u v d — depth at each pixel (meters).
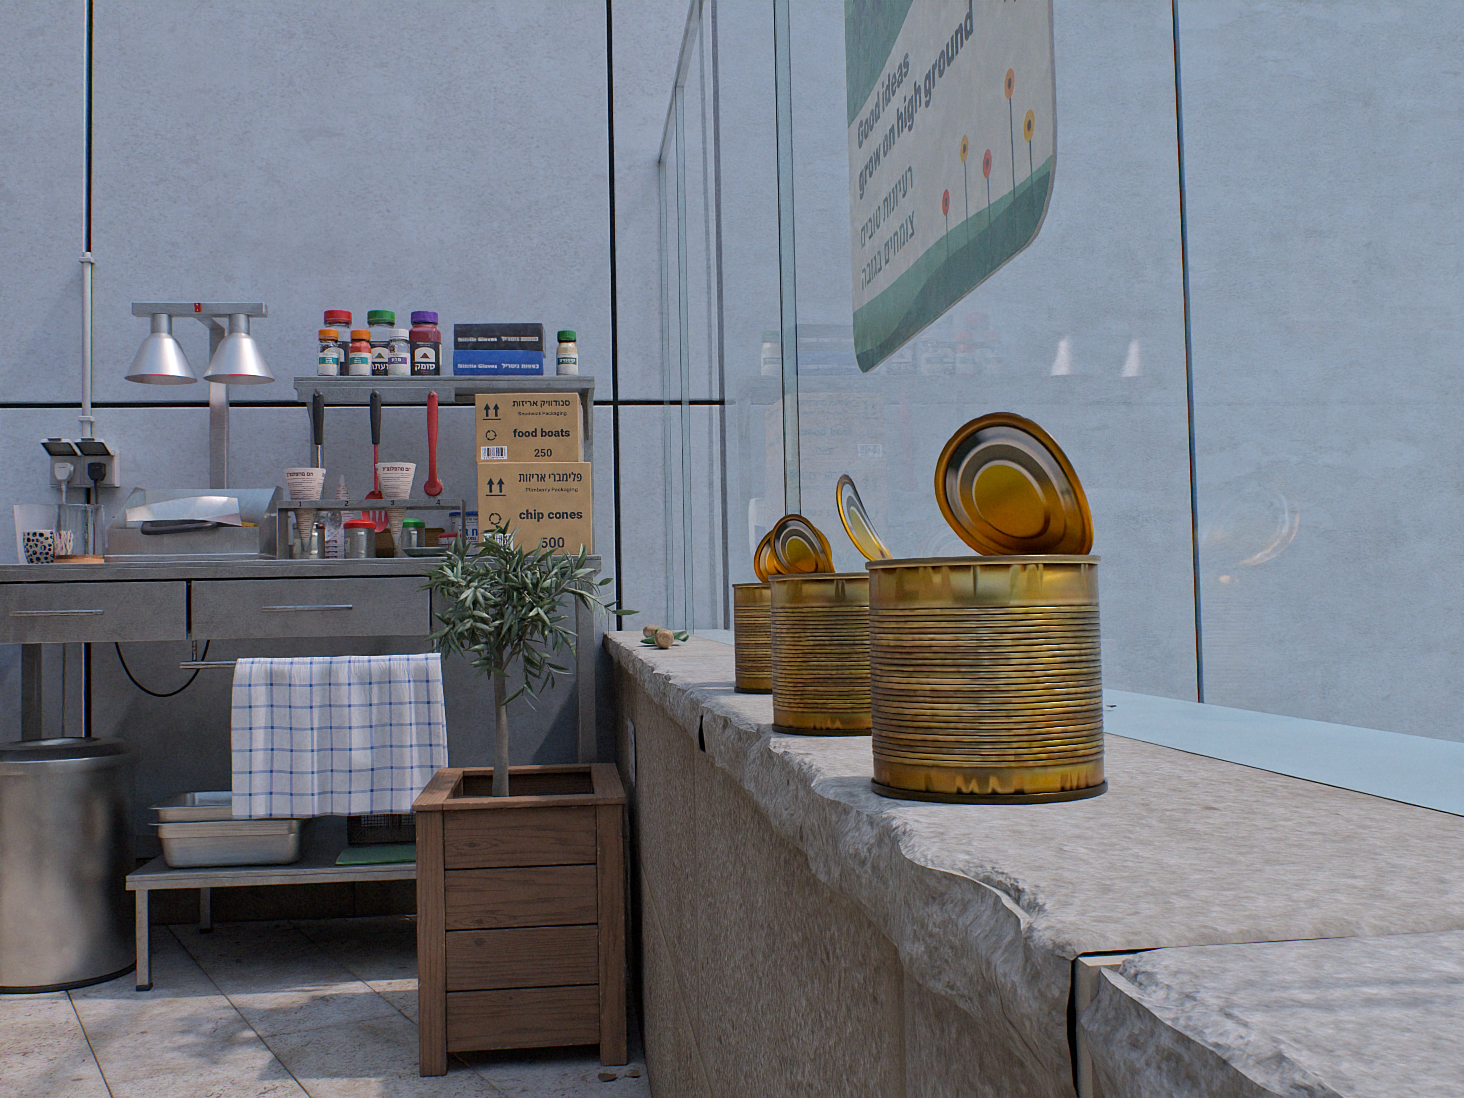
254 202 3.488
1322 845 0.368
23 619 2.764
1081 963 0.271
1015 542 0.515
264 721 2.767
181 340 3.451
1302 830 0.392
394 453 3.502
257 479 3.458
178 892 3.390
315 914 3.427
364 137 3.529
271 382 3.240
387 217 3.526
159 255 3.454
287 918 3.611
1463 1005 0.224
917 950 0.381
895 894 0.425
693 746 1.356
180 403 3.463
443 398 3.214
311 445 3.385
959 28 0.893
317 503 2.868
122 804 2.927
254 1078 2.257
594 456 3.562
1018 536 0.510
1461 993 0.231
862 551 0.697
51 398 3.407
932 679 0.463
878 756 0.486
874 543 0.741
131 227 3.449
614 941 2.298
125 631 2.786
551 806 2.302
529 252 3.566
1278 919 0.287
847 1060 0.617
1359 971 0.247
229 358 3.126
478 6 3.579
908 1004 0.511
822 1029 0.683
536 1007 2.283
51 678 3.377
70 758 2.821
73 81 3.448
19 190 3.420
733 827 1.042
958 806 0.452
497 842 2.288
